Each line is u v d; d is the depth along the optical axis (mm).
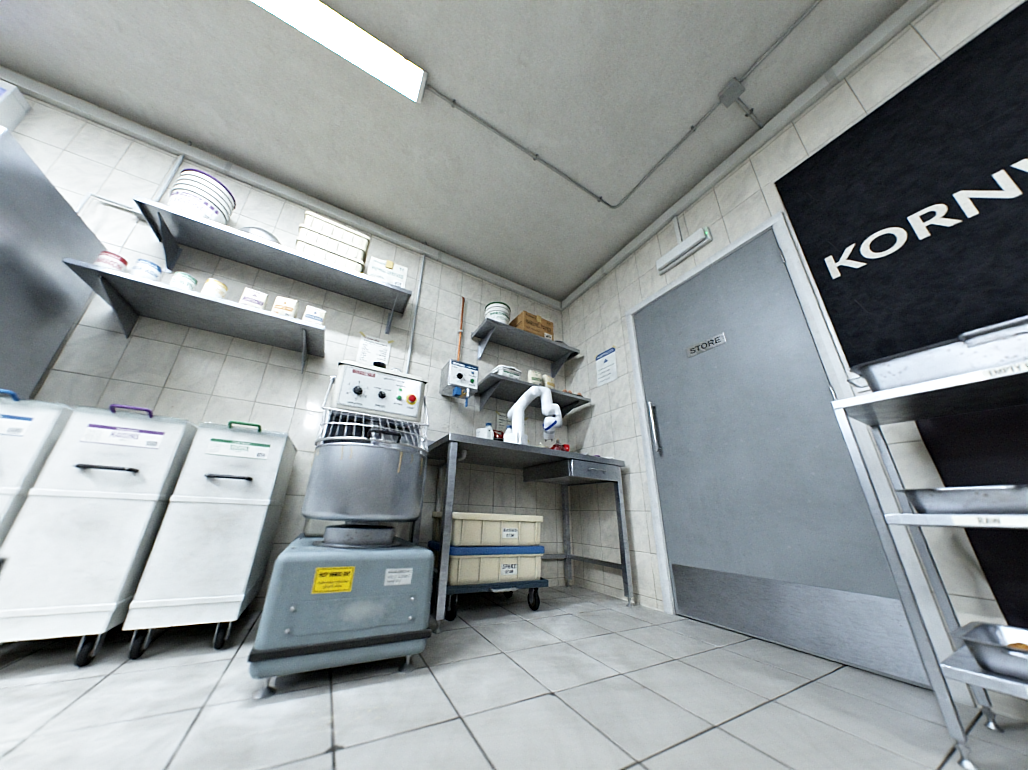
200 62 1634
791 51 1507
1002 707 884
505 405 2602
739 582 1493
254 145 2005
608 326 2631
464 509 2177
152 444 1122
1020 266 978
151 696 817
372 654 940
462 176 2140
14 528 929
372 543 1124
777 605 1356
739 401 1643
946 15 1233
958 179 1120
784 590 1345
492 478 2349
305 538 1335
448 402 2359
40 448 1005
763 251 1675
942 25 1238
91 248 1498
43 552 941
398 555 1054
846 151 1421
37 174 1203
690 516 1753
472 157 2023
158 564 1053
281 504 1584
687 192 2178
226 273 1898
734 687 982
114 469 1027
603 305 2737
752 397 1593
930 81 1225
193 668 965
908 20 1314
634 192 2196
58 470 1001
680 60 1555
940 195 1150
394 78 1603
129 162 1824
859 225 1335
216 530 1146
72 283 1440
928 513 802
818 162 1509
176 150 1929
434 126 1868
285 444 1339
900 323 1180
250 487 1228
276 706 799
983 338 772
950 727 700
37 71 1691
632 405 2255
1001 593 912
